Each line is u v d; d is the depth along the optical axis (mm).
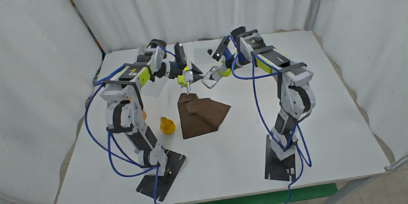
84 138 1021
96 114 1104
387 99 890
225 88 1178
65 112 996
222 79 1219
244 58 776
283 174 876
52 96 924
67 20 1070
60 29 1022
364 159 912
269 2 1295
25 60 795
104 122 1072
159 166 774
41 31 886
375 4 896
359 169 887
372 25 919
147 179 882
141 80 633
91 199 851
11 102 724
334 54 1257
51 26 970
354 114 1049
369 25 938
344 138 974
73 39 1109
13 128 734
